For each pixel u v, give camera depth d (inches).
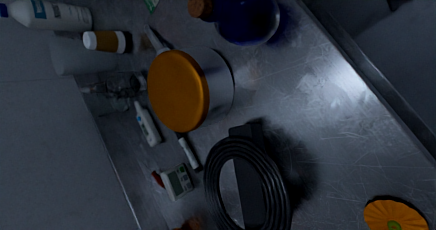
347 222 11.99
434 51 32.35
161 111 16.28
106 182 27.87
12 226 20.97
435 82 32.90
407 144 9.61
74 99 31.23
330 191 12.30
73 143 28.05
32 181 23.64
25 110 26.87
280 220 11.74
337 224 12.39
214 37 15.81
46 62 31.73
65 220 23.51
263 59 13.52
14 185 22.62
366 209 11.04
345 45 32.45
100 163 28.67
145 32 21.19
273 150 14.30
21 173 23.46
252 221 13.46
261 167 12.45
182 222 23.85
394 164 10.07
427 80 33.44
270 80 13.47
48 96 29.35
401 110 29.54
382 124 10.08
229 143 14.09
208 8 8.64
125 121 28.69
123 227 26.31
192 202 21.80
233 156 13.85
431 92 33.40
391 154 10.07
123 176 26.32
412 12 33.12
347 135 11.16
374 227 10.95
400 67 35.26
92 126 30.66
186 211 22.87
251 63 14.15
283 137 13.63
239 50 14.58
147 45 21.82
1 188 21.93
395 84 36.09
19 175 23.27
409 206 9.99
